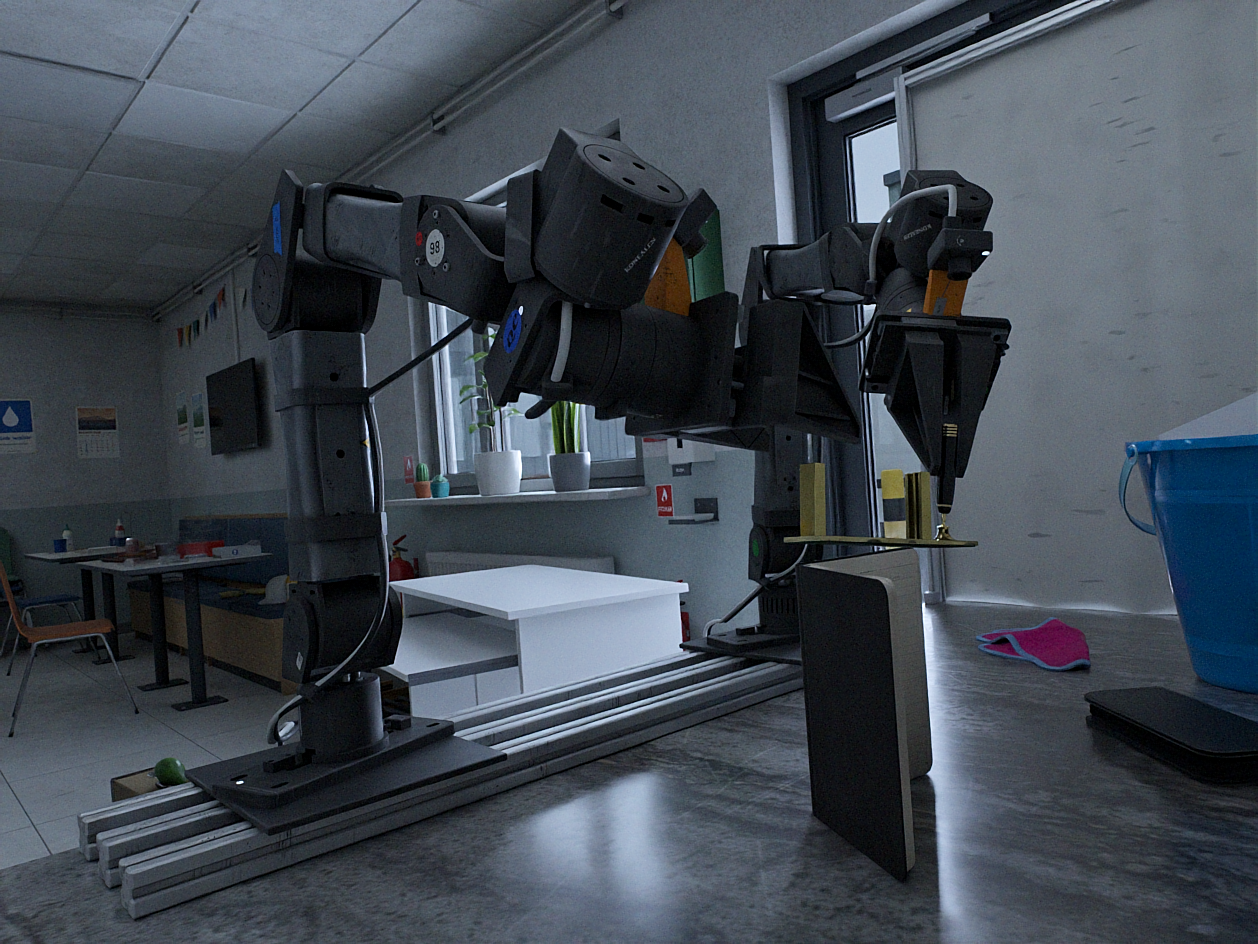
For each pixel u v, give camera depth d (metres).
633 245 0.427
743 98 2.659
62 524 7.112
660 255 0.445
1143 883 0.511
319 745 0.697
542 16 3.245
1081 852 0.555
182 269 6.411
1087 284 1.320
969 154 1.444
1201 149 1.203
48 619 7.023
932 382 0.646
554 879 0.569
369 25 3.222
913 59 2.344
